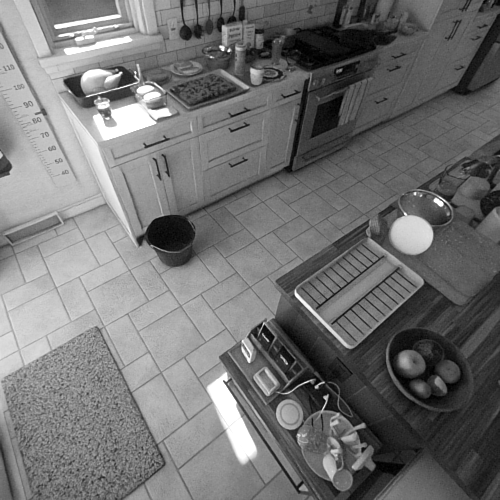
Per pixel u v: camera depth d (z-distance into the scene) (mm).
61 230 2387
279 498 1440
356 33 2495
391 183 2855
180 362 1805
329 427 1066
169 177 2046
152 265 2217
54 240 2325
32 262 2198
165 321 1957
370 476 1326
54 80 1804
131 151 1759
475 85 3793
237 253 2304
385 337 974
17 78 1690
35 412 1613
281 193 2724
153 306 2018
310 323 1021
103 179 2086
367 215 2591
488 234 1171
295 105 2325
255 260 2270
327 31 2687
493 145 1722
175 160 1992
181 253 2054
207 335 1910
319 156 2901
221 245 2346
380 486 1479
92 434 1563
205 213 2546
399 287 1085
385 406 884
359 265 1137
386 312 1024
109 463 1491
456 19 2848
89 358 1793
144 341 1876
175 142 1891
